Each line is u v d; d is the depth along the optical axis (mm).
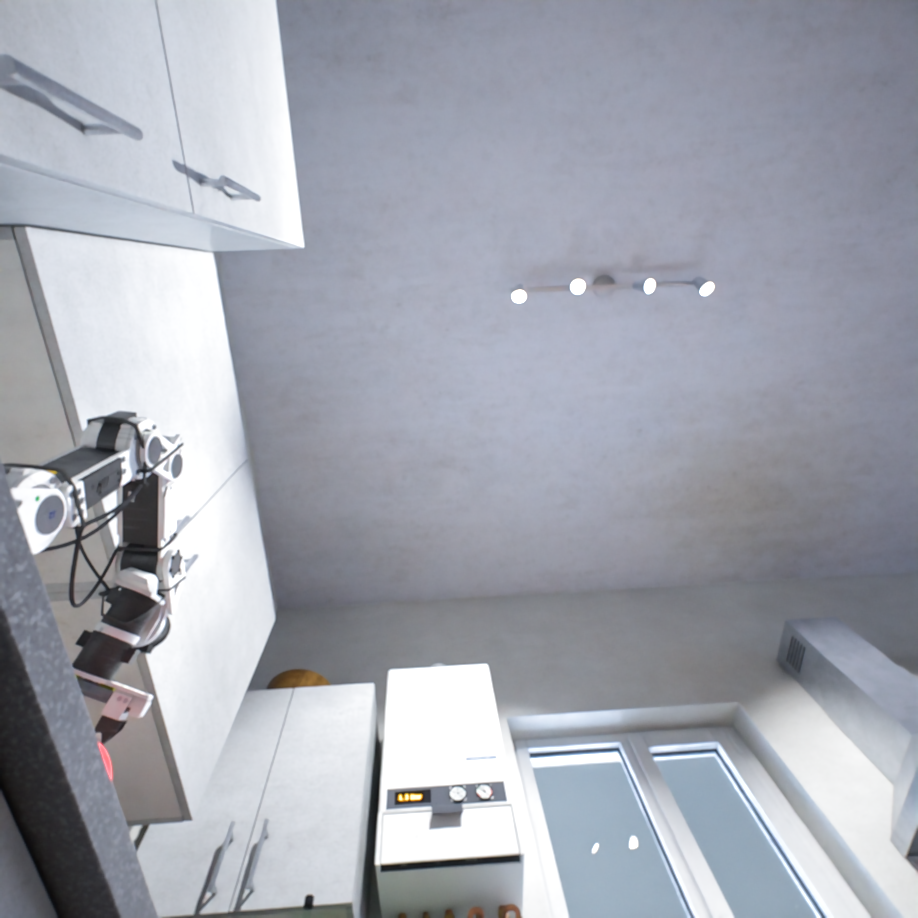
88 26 484
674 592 2939
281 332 2421
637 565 2946
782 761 1918
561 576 2946
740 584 2989
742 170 2281
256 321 2399
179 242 1099
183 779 1091
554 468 2719
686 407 2640
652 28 2090
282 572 2852
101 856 384
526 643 2576
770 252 2404
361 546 2821
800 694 2206
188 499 1179
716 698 2202
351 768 1581
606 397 2602
